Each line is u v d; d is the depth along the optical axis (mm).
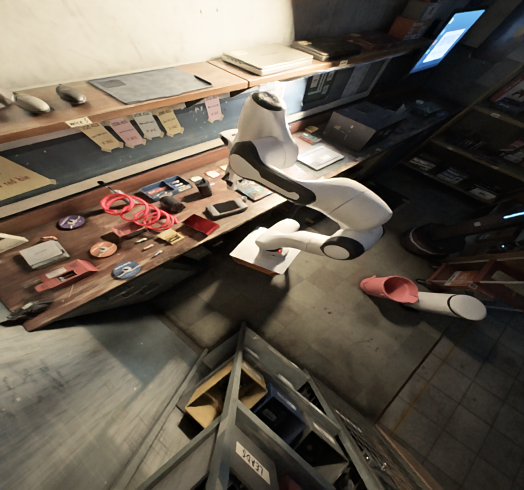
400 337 1366
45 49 411
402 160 2134
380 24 866
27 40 389
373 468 603
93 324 809
